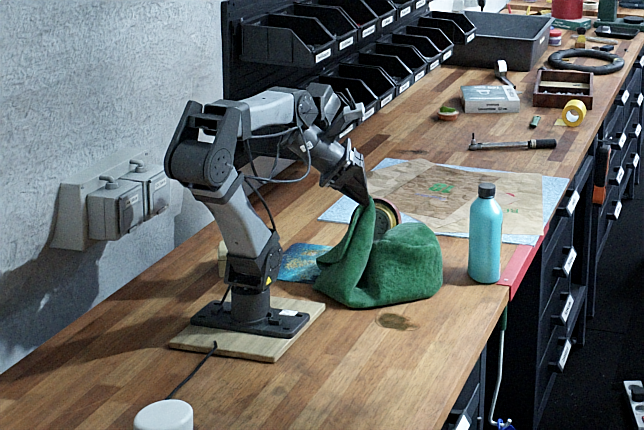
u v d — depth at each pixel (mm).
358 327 1819
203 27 2134
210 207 1668
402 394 1624
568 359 3342
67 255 1921
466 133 2901
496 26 3977
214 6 2165
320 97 1882
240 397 1602
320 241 2158
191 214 2249
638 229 4396
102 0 1721
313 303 1872
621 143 3738
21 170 1714
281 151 2266
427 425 1548
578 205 3348
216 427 1527
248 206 1691
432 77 3472
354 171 1901
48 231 1829
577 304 3240
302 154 1874
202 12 2118
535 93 3178
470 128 2947
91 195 1836
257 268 1751
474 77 3499
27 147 1705
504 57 3596
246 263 1749
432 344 1773
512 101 3109
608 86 3470
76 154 1857
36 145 1727
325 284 1913
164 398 1594
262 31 2211
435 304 1911
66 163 1835
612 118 3678
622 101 3662
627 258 4107
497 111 3107
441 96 3253
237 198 1658
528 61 3587
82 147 1868
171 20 1978
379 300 1885
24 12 1539
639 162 4908
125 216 1856
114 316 1830
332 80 2632
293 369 1682
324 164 1882
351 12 2579
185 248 2102
